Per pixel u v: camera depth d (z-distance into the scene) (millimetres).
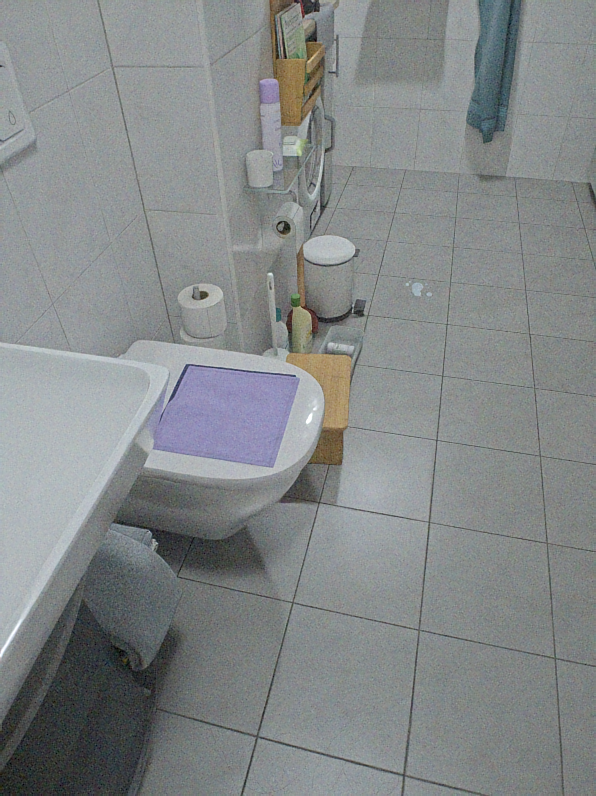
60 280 1145
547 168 3012
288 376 1255
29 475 645
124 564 999
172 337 1716
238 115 1367
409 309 2210
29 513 617
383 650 1260
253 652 1269
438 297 2263
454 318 2156
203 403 1185
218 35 1183
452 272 2395
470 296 2260
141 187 1392
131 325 1460
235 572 1417
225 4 1193
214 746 1132
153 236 1484
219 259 1483
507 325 2112
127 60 1187
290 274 2132
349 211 2849
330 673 1229
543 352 1991
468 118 2893
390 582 1380
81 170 1157
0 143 917
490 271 2391
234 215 1445
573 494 1545
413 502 1549
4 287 992
